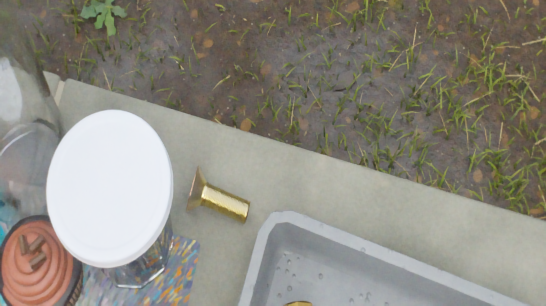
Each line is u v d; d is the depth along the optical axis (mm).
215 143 742
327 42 1655
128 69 1650
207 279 710
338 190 728
